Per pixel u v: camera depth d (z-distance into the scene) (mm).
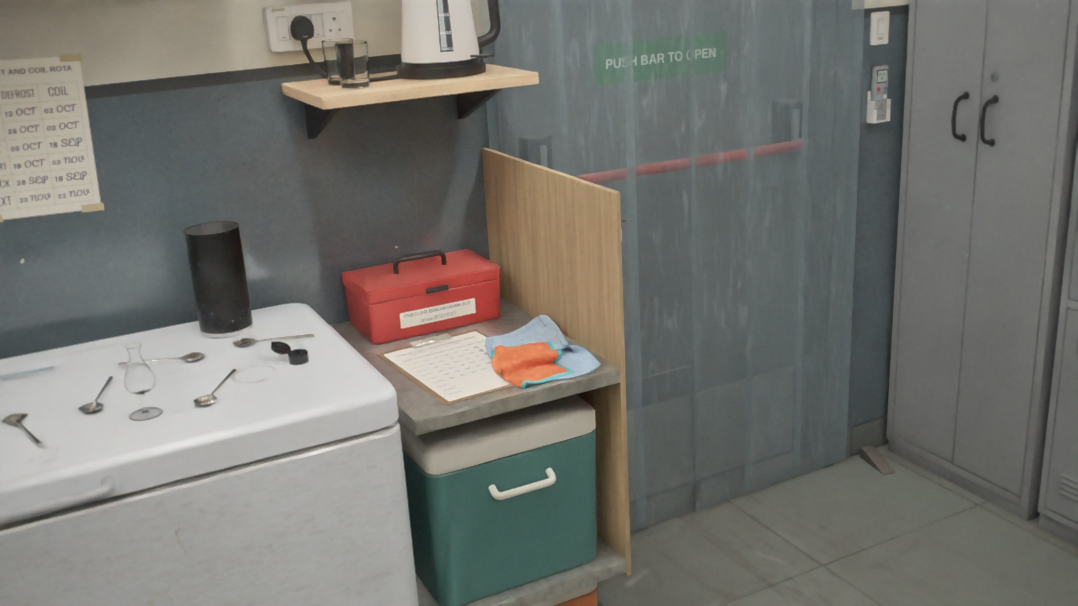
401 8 2258
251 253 2245
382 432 1751
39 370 1885
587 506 2132
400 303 2224
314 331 2032
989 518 2897
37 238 2042
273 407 1702
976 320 2884
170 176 2128
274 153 2213
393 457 1768
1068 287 2606
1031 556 2713
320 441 1696
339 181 2294
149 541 1607
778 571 2713
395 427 1767
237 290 2014
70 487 1530
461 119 2388
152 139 2094
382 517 1785
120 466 1556
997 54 2659
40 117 1989
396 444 1770
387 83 2084
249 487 1660
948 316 2970
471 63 2129
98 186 2070
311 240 2299
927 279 3013
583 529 2144
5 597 1527
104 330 2146
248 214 2221
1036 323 2712
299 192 2259
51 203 2037
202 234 2046
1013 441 2850
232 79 2135
